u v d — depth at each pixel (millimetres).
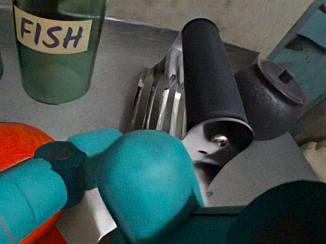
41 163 53
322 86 816
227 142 93
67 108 184
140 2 225
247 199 196
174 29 260
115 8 222
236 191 198
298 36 473
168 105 238
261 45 356
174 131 212
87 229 130
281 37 351
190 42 135
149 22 253
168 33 260
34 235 107
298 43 498
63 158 58
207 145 99
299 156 282
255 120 210
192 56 123
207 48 121
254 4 271
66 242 118
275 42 359
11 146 98
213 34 136
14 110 161
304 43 506
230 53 329
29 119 162
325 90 864
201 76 107
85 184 63
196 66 114
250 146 250
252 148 249
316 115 983
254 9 279
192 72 114
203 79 104
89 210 138
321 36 481
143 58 279
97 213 139
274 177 232
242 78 220
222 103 91
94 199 144
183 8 249
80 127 177
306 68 629
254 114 208
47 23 114
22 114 162
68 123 175
